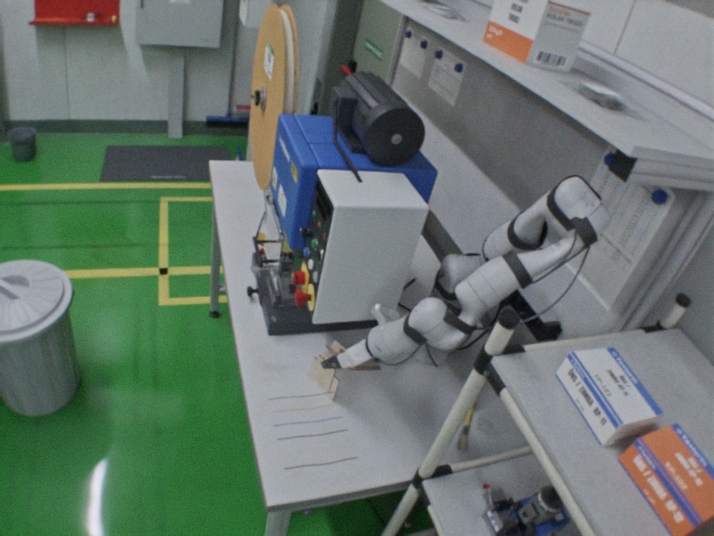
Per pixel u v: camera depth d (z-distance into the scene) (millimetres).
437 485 920
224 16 3647
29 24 3027
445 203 1660
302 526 1742
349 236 980
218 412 2068
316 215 1046
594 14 1216
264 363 1235
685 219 823
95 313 2351
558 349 752
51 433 1789
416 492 970
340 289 1063
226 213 1738
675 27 988
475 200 1493
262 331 1322
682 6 961
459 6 1464
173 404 2047
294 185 1102
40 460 1685
